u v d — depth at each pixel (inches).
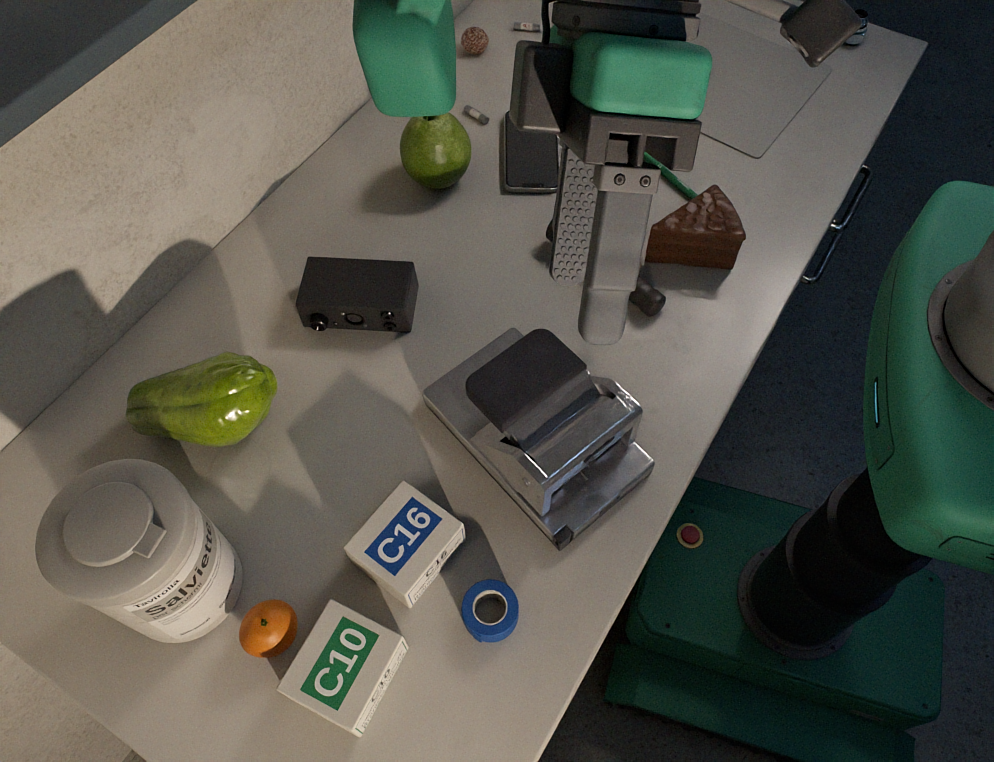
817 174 40.61
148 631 27.03
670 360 34.88
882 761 52.79
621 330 14.39
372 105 43.76
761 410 72.61
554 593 29.61
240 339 35.75
